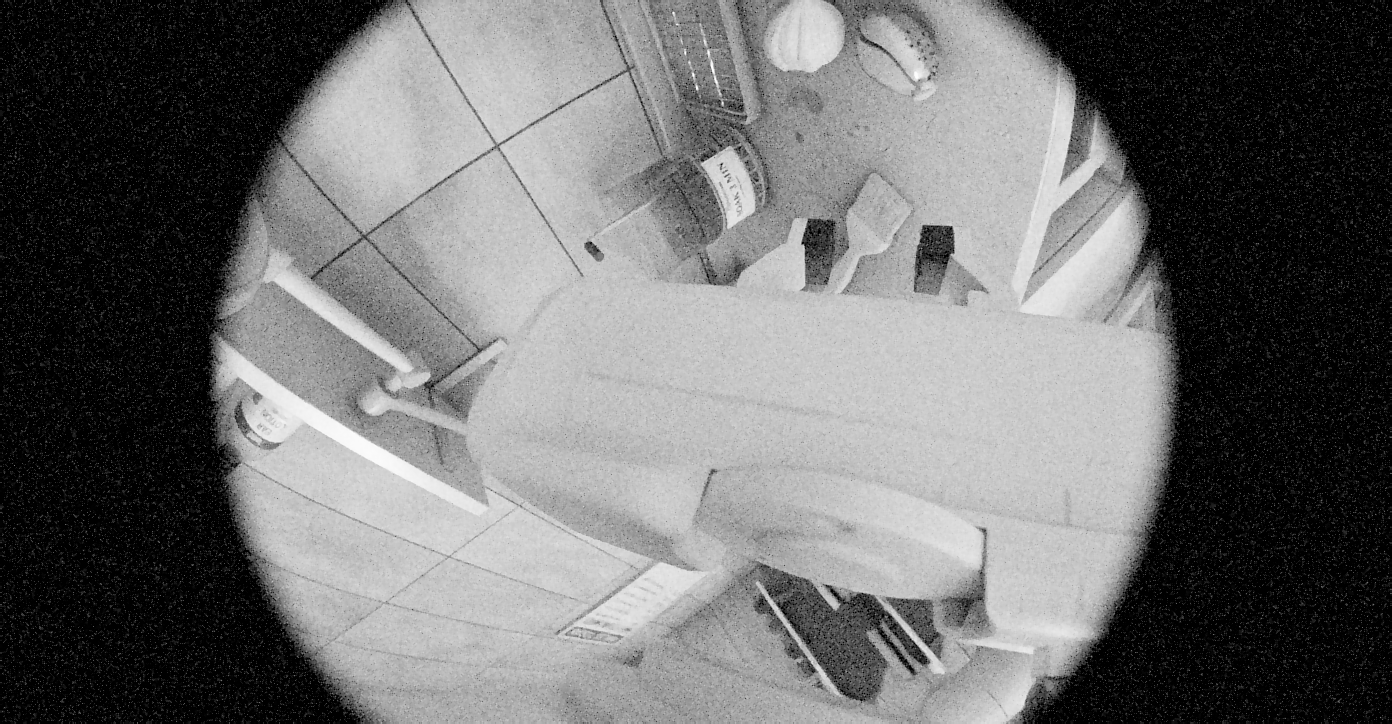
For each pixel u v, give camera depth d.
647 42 0.496
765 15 0.348
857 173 0.390
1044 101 0.208
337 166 0.417
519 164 0.526
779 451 0.091
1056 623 0.059
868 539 0.071
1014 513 0.073
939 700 0.550
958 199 0.311
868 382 0.093
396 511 0.740
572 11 0.449
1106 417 0.076
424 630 0.997
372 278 0.508
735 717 0.053
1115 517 0.067
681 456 0.091
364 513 0.703
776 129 0.449
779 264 0.135
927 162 0.314
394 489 0.711
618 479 0.080
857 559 0.076
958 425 0.083
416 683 1.133
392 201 0.471
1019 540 0.068
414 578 0.868
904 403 0.088
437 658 1.107
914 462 0.083
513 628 1.218
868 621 1.802
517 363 0.115
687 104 0.543
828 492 0.068
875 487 0.067
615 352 0.116
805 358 0.101
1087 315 0.718
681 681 0.060
